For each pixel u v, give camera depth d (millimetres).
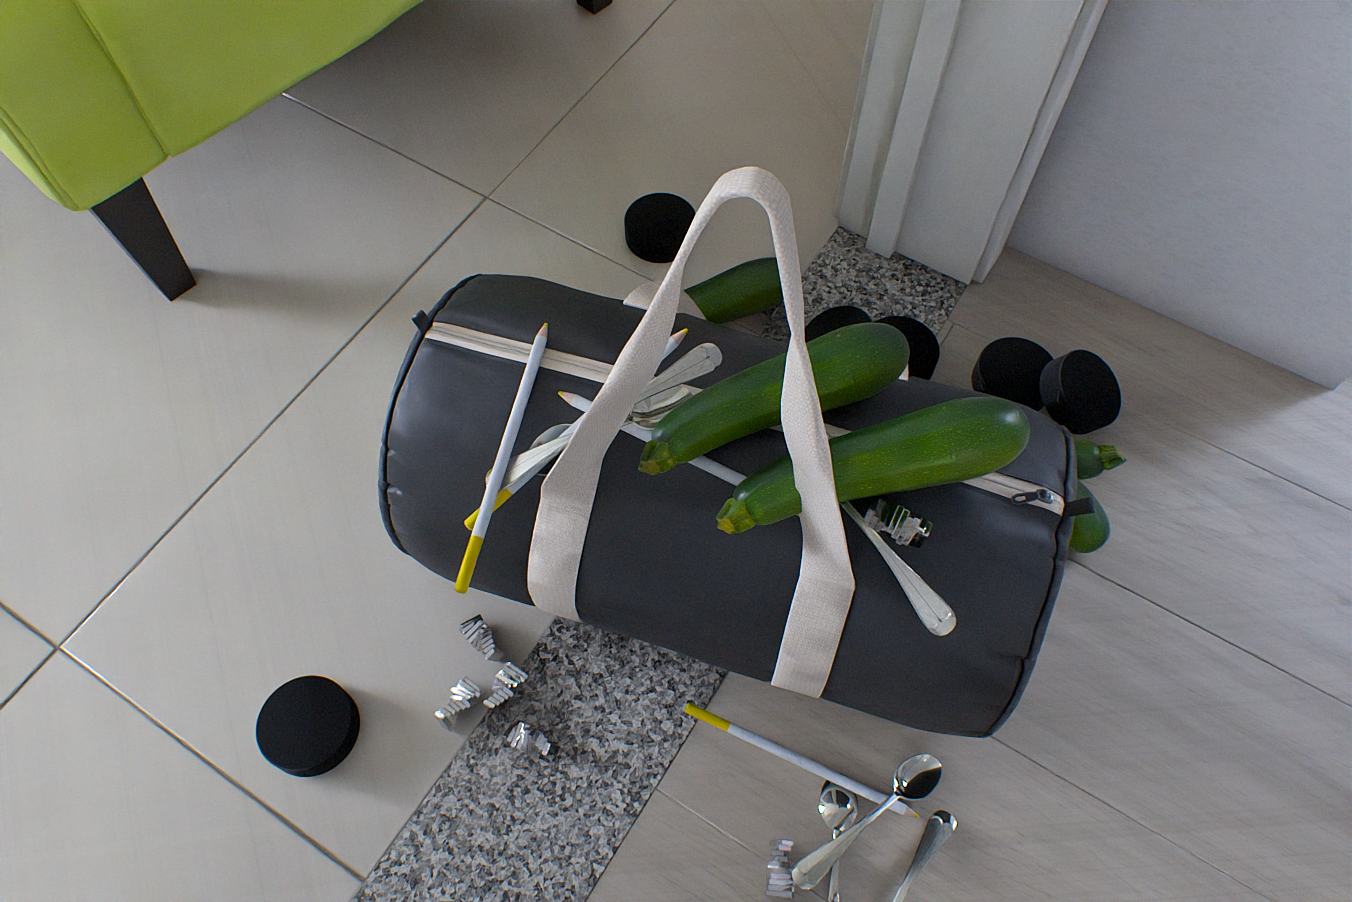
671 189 1112
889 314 1028
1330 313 916
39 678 854
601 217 1094
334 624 875
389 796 805
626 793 804
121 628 875
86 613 882
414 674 853
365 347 1014
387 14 964
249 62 887
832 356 659
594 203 1103
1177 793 801
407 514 741
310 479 943
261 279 1057
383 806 801
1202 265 953
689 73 1200
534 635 868
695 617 710
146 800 806
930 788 798
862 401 700
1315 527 910
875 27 877
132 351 1015
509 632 870
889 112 929
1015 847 783
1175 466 941
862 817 795
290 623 875
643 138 1150
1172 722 828
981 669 664
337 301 1042
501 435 702
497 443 702
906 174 959
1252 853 779
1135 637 863
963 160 924
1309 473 936
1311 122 796
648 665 854
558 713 836
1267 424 962
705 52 1217
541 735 806
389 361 1006
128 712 840
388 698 843
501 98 1183
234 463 954
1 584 895
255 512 927
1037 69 813
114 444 963
